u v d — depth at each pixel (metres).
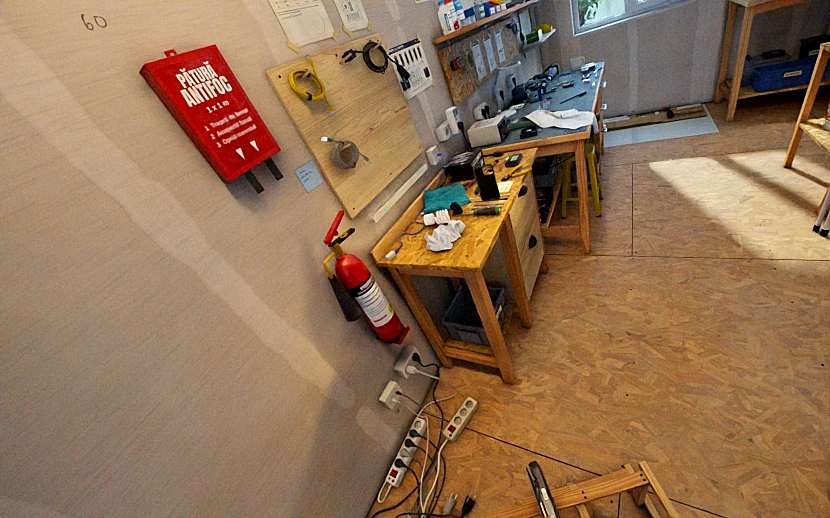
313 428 0.971
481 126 1.677
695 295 1.396
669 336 1.301
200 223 0.684
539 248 1.683
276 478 0.864
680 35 2.583
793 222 1.475
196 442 0.688
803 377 0.996
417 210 1.357
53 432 0.491
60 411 0.499
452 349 1.503
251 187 0.779
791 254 1.353
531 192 1.504
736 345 1.163
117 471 0.566
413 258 1.090
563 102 1.844
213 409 0.719
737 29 2.383
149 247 0.605
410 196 1.356
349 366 1.096
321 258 0.977
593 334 1.453
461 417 1.344
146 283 0.603
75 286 0.514
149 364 0.611
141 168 0.586
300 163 0.896
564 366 1.388
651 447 1.029
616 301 1.542
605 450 1.077
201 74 0.627
